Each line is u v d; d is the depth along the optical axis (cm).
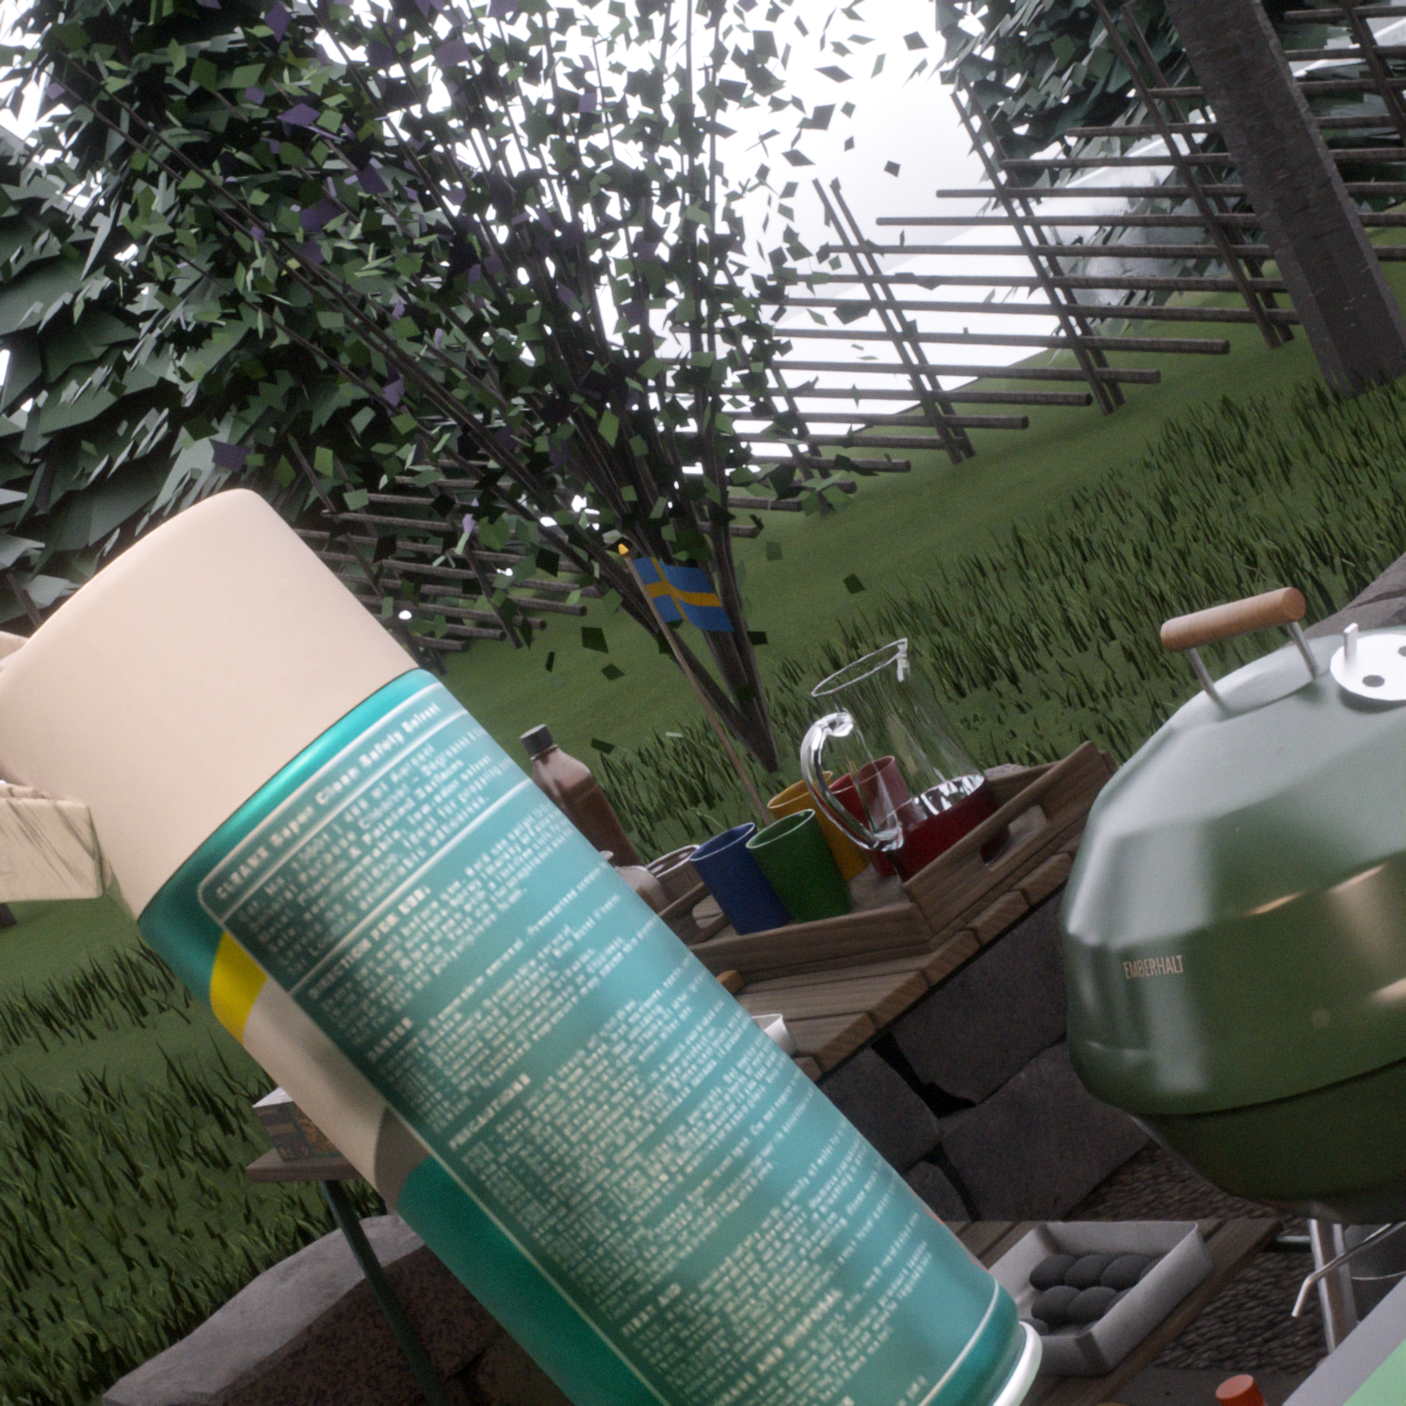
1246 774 175.3
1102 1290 255.3
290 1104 270.6
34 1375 313.3
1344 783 170.8
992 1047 352.2
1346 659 178.3
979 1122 348.2
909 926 229.3
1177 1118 178.4
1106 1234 264.9
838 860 264.0
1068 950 187.1
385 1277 285.7
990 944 236.0
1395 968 166.3
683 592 274.2
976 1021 351.4
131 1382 303.1
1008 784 256.1
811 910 251.1
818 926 238.5
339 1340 292.9
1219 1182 182.9
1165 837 177.3
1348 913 167.5
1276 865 170.5
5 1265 384.3
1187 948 173.4
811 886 250.4
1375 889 167.2
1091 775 243.8
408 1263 300.1
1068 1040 192.2
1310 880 168.8
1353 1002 167.1
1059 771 241.5
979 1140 347.5
